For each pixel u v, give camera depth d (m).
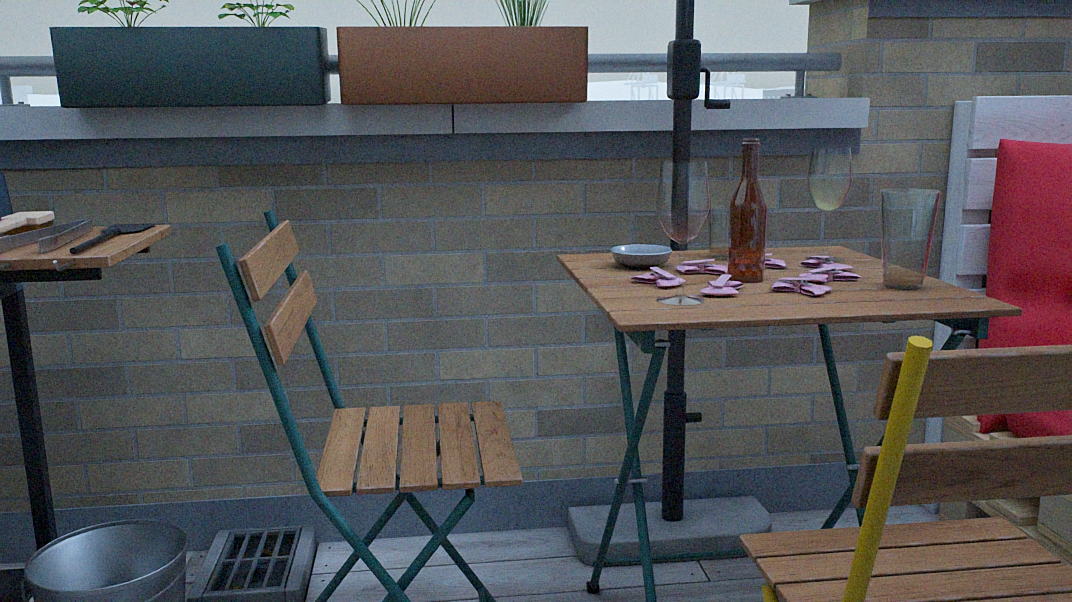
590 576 1.957
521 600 1.865
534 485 2.155
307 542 2.023
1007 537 1.144
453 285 2.033
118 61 1.730
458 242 2.013
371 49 1.780
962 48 2.057
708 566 1.993
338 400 1.649
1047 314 1.950
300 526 2.099
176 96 1.759
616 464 2.176
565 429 2.140
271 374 1.238
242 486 2.074
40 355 1.955
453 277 2.029
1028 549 1.112
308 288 1.568
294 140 1.918
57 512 2.029
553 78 1.838
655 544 1.995
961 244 2.069
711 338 2.135
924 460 0.772
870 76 2.045
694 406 2.168
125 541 1.705
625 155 2.011
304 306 1.485
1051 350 0.736
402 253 2.003
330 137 1.926
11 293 1.634
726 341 2.142
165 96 1.757
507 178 1.995
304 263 1.982
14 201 1.881
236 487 2.073
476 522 2.158
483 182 1.991
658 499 2.203
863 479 0.775
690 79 1.850
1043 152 1.906
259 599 1.823
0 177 1.608
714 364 2.151
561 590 1.902
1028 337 1.961
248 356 2.011
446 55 1.800
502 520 2.165
